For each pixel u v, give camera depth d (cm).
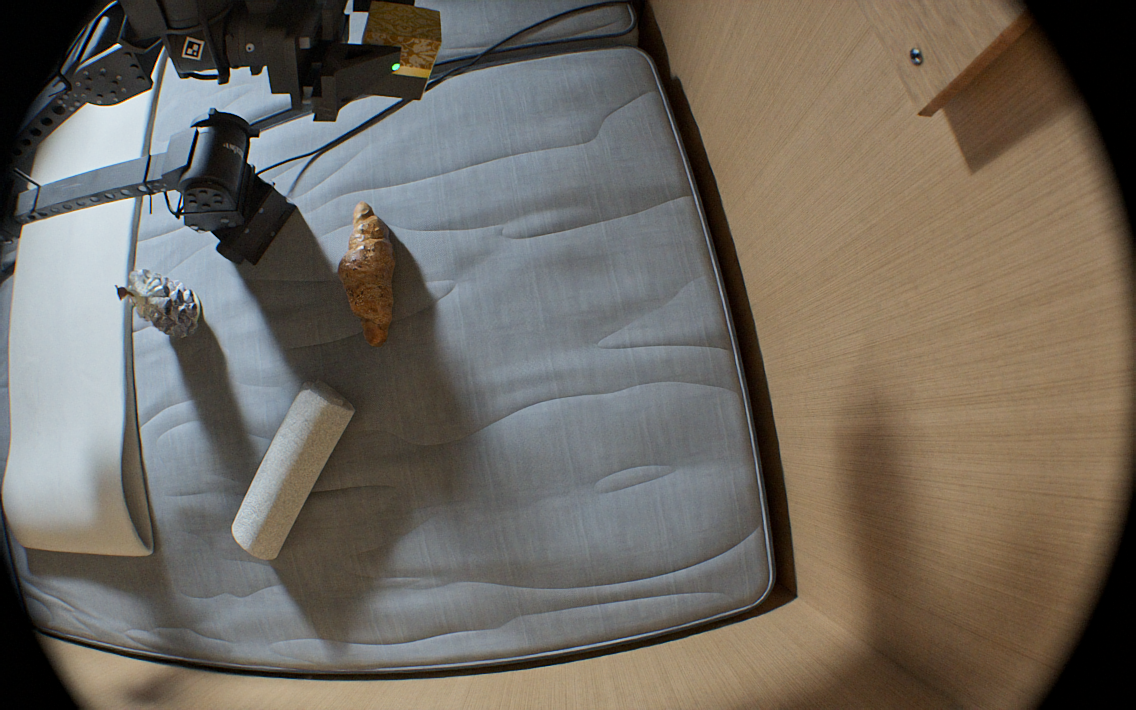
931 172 24.0
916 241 27.4
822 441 46.4
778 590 59.8
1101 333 13.3
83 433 50.5
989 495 22.9
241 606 52.6
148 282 47.6
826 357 43.3
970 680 22.5
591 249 57.5
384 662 52.7
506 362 55.7
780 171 44.0
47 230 58.2
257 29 24.0
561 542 53.8
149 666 50.5
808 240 42.2
